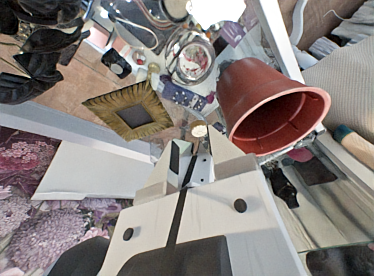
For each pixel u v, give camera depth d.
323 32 1.292
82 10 0.363
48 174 0.973
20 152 1.038
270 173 0.913
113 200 1.193
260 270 0.059
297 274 0.055
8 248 0.828
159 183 0.118
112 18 0.458
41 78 0.166
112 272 0.084
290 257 0.058
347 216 0.888
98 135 0.424
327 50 1.162
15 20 0.147
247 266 0.061
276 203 1.114
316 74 0.792
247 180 0.079
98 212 1.093
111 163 1.251
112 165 1.247
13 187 0.937
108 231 1.072
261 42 1.222
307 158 0.825
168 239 0.070
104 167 1.197
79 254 0.216
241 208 0.071
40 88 0.171
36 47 0.162
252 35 1.170
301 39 1.285
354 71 0.710
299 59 1.001
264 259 0.060
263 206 0.070
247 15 1.075
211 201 0.081
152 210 0.095
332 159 0.641
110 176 1.187
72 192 0.979
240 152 0.105
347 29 1.140
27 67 0.151
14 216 0.884
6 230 0.850
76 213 1.022
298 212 1.020
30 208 0.927
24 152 1.048
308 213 0.988
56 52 0.165
